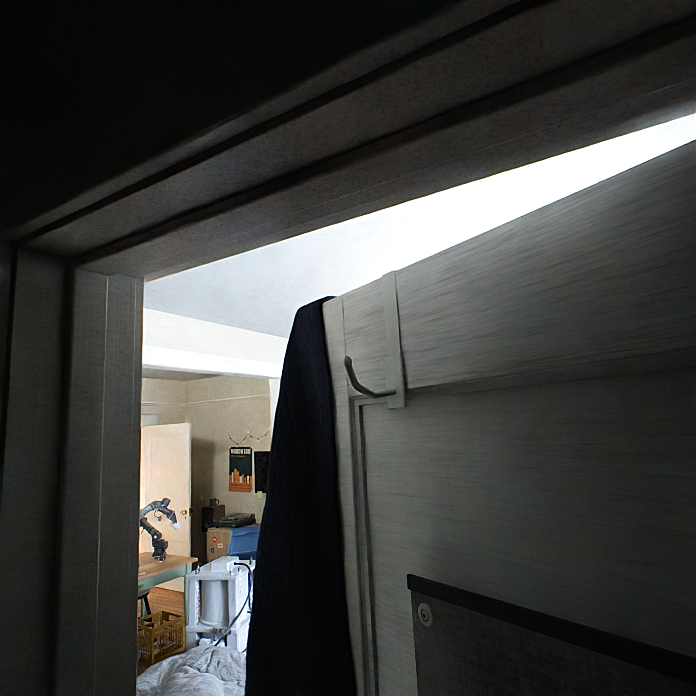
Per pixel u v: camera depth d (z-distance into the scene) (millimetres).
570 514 380
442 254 490
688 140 1556
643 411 342
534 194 1871
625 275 345
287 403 663
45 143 394
